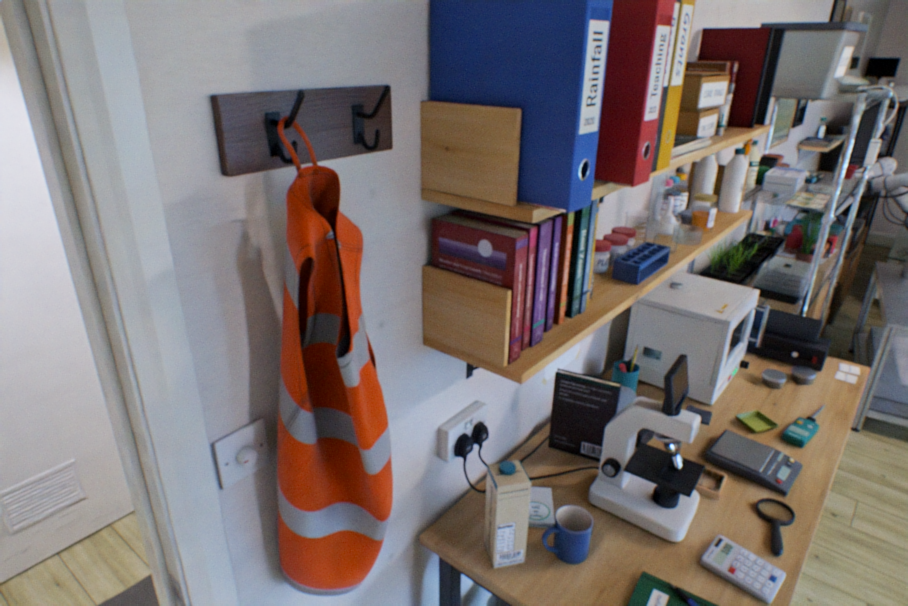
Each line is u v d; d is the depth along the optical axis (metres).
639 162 1.079
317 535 0.944
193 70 0.701
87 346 2.110
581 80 0.839
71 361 2.081
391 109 0.939
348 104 0.870
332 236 0.781
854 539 2.332
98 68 0.610
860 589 2.117
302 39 0.802
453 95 0.985
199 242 0.765
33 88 0.617
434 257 1.120
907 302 2.980
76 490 2.218
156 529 0.873
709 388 1.819
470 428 1.374
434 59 0.987
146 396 0.756
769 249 2.776
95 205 0.654
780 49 1.887
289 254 0.772
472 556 1.293
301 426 0.845
